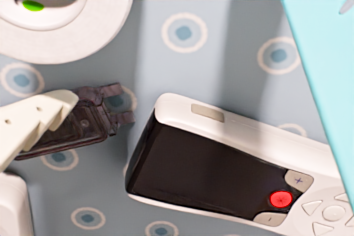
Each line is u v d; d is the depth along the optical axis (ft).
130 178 0.732
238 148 0.692
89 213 0.880
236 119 0.712
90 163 0.807
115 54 0.682
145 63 0.690
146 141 0.689
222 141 0.684
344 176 0.202
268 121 0.748
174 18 0.647
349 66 0.236
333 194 0.746
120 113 0.743
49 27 0.382
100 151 0.790
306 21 0.290
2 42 0.392
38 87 0.717
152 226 0.898
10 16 0.380
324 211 0.769
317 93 0.245
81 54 0.397
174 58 0.684
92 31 0.384
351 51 0.241
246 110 0.736
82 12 0.375
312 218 0.781
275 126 0.754
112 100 0.729
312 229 0.795
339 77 0.238
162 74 0.700
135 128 0.761
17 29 0.385
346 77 0.234
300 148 0.722
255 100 0.725
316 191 0.740
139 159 0.707
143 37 0.665
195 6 0.637
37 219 0.891
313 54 0.266
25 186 0.818
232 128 0.693
